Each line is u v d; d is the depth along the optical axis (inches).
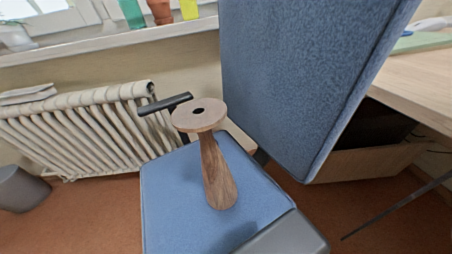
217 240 13.83
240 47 14.79
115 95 23.23
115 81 28.79
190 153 23.73
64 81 28.45
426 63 12.49
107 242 31.34
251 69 14.44
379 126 25.23
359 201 30.44
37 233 35.11
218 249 13.43
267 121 14.31
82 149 30.62
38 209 40.34
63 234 34.03
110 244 30.96
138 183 42.27
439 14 23.46
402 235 25.40
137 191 40.21
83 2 24.03
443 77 10.42
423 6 22.71
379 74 12.18
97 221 35.26
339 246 25.48
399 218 27.28
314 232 7.05
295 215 7.73
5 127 26.28
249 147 43.14
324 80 8.43
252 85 14.93
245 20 12.90
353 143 27.93
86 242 31.95
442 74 10.75
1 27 21.48
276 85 11.90
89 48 21.92
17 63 22.93
